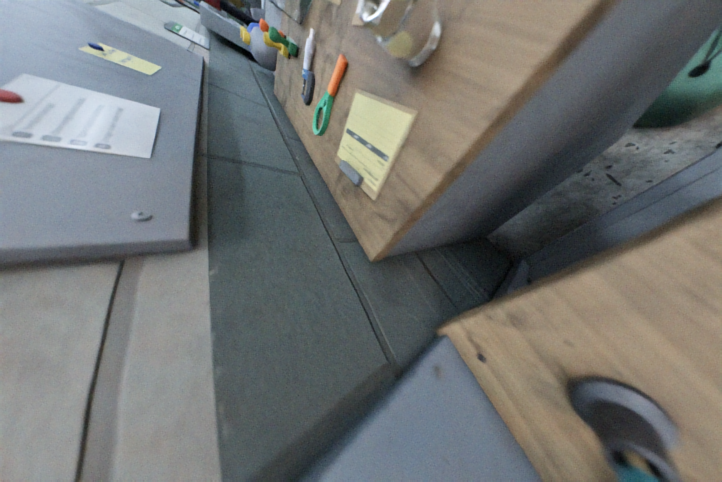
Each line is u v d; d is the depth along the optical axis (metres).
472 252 0.604
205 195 0.201
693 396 0.100
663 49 0.177
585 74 0.148
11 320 0.084
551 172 0.408
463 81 0.146
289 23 0.457
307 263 0.213
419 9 0.129
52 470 0.067
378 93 0.225
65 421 0.076
